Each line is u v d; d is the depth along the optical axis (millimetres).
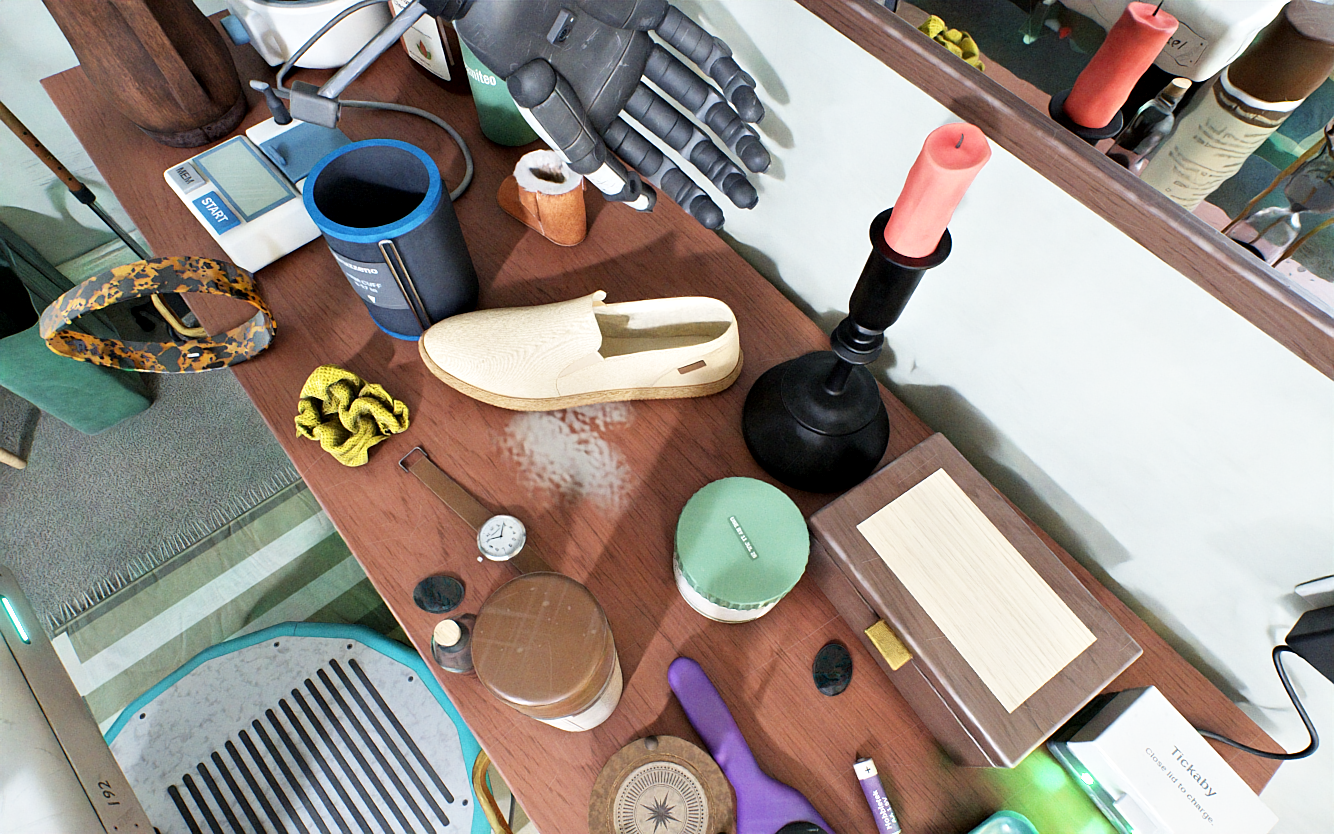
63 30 619
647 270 678
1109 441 491
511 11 390
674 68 490
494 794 1023
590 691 324
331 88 399
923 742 497
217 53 683
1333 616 407
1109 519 536
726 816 332
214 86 688
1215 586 493
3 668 460
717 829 330
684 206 540
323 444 559
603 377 578
